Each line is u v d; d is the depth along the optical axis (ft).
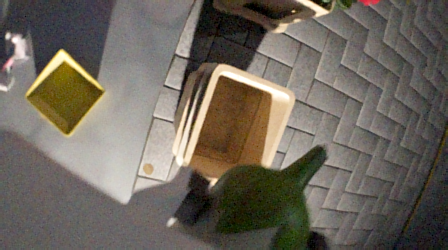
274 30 3.004
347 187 4.235
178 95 2.959
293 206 0.334
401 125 4.377
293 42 3.249
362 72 3.740
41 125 1.073
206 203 0.365
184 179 0.334
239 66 3.104
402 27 3.834
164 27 1.159
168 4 1.135
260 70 3.202
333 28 3.386
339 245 4.631
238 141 2.595
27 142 0.193
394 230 5.286
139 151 1.266
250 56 3.115
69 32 1.019
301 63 3.358
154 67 1.192
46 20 0.967
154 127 2.960
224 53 3.007
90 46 1.069
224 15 2.896
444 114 4.917
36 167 0.178
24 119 1.036
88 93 1.104
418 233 5.844
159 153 3.053
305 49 3.326
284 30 2.989
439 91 4.632
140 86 1.193
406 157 4.678
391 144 4.387
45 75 0.992
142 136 1.253
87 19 1.033
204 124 2.642
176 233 0.216
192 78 2.603
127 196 1.300
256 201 0.326
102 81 1.128
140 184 3.065
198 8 2.775
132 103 1.200
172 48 1.196
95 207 0.186
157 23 1.143
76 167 1.177
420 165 4.960
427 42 4.151
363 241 4.888
